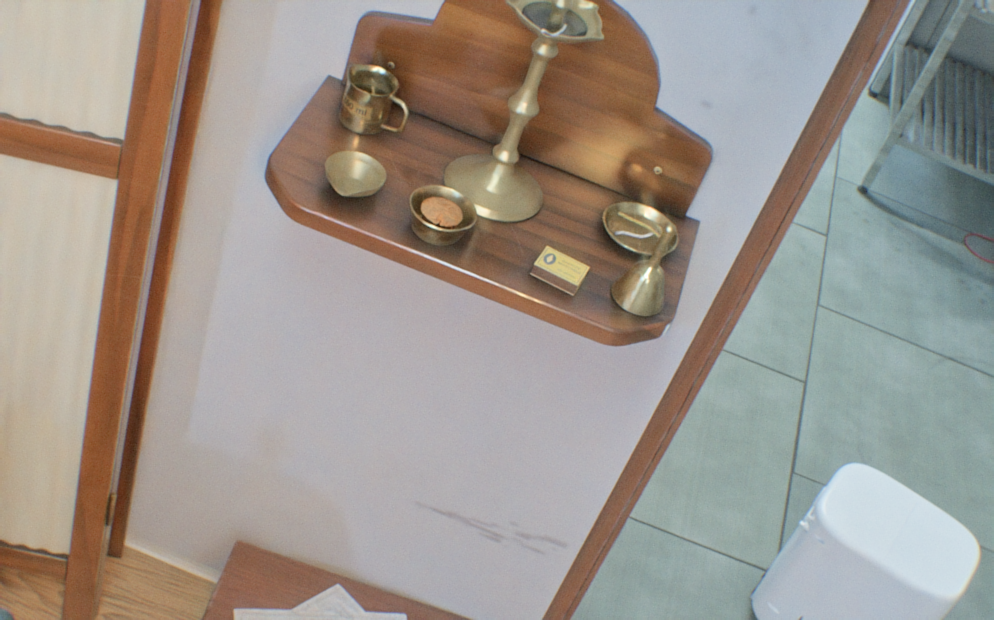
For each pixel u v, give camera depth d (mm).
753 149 1588
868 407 3089
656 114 1577
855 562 2351
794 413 3011
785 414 3001
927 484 2962
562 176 1649
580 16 1469
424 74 1624
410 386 1950
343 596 2179
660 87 1572
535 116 1620
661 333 1521
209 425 2107
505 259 1515
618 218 1617
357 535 2171
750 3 1482
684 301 1742
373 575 2220
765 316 3219
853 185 3720
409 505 2098
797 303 3287
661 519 2693
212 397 2068
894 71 3842
